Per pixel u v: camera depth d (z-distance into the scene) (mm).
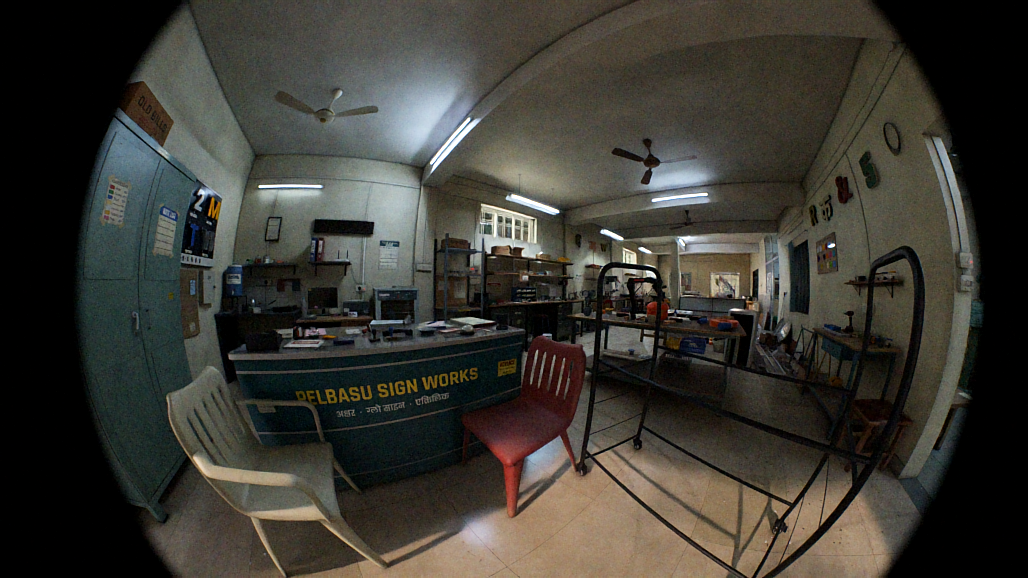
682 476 827
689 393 1581
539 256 4457
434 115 1795
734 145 1556
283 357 517
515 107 1476
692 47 597
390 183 2651
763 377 1689
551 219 5053
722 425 1178
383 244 2709
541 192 4256
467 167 3146
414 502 716
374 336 933
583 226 5957
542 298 4550
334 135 1551
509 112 1544
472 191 3642
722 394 1356
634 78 1185
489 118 1618
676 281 6539
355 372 778
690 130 1665
